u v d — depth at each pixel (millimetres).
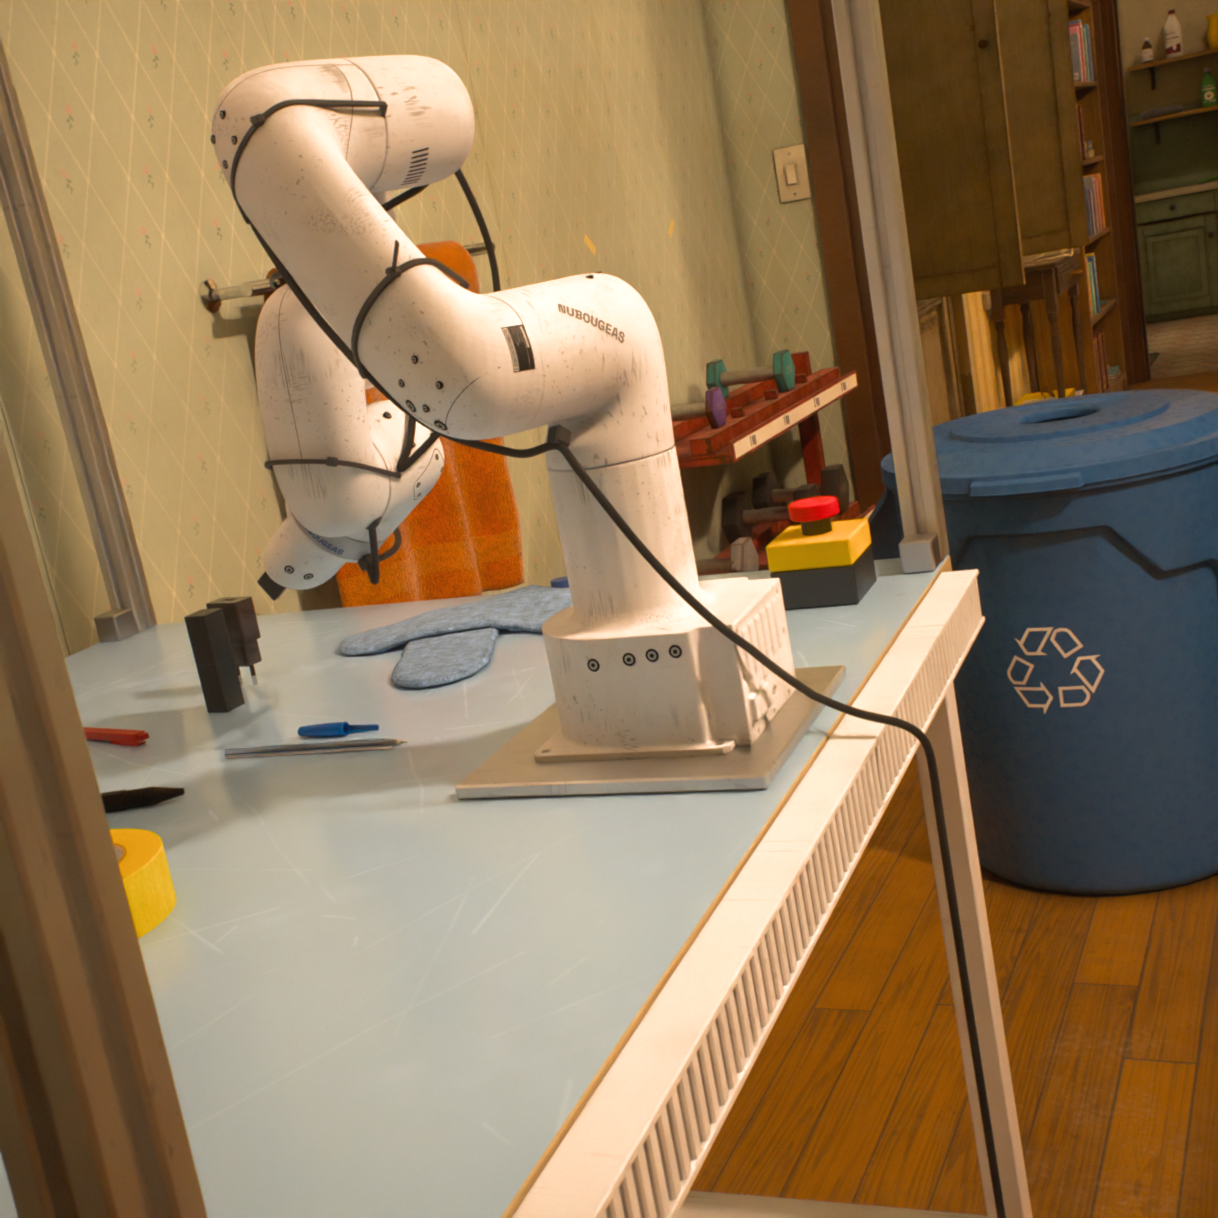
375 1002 715
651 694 933
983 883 2686
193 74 1940
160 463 1833
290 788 1043
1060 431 2456
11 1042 374
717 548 3376
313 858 908
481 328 856
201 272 1923
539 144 2754
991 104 4193
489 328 858
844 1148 2026
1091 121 7303
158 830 1009
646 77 3201
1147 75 9915
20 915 360
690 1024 650
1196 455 2362
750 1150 2057
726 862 795
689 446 2887
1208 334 8904
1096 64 7244
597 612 957
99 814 379
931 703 1096
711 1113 650
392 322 863
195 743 1193
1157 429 2384
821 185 3500
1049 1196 1869
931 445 1316
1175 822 2513
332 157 892
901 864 2816
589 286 921
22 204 1555
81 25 1777
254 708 1262
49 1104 382
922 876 2753
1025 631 2473
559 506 957
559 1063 633
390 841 912
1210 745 2506
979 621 1285
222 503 1926
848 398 3606
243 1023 720
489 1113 607
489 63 2613
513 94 2681
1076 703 2474
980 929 1383
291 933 809
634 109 3136
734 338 3555
